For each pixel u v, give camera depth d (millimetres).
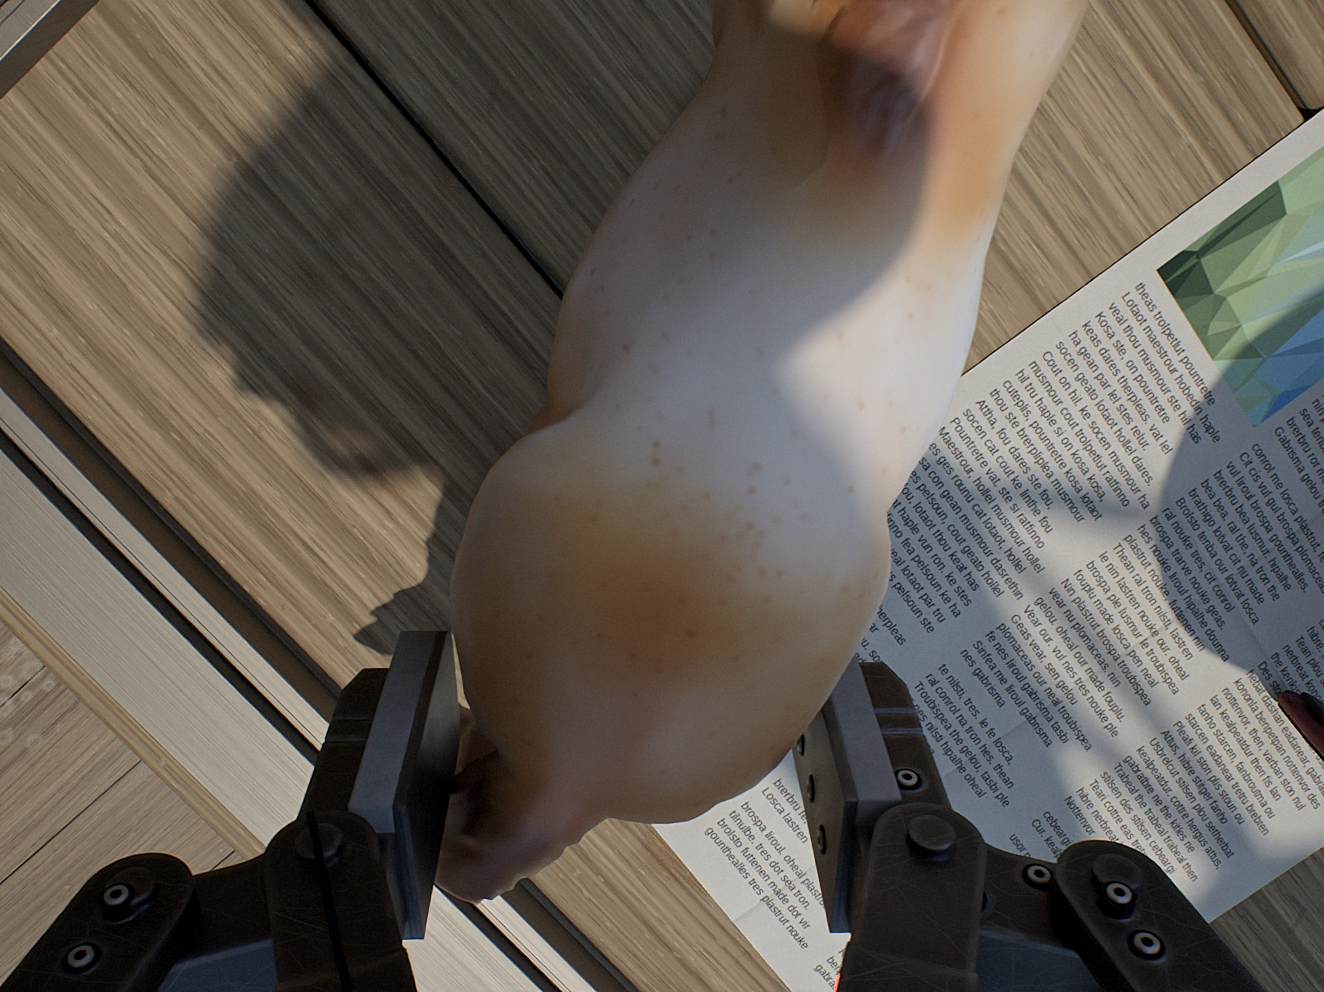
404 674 147
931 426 130
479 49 226
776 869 267
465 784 154
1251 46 230
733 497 117
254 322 236
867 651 256
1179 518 251
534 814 137
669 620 119
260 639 244
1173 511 250
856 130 111
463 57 226
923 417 127
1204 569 253
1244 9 230
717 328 119
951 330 127
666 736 127
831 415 119
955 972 100
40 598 236
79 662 239
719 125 123
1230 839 269
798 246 116
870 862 117
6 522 232
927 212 117
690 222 124
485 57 226
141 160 229
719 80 125
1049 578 253
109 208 231
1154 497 249
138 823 1019
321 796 133
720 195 122
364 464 244
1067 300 240
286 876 116
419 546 248
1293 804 267
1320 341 243
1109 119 232
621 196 134
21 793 1009
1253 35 233
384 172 231
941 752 261
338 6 224
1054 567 252
